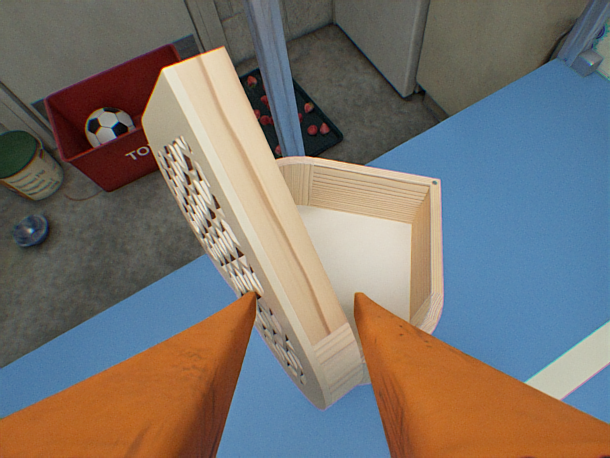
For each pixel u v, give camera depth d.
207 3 1.486
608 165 0.585
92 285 1.380
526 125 0.627
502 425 0.068
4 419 0.068
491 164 0.601
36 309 1.358
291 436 0.465
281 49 0.305
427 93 1.547
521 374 0.473
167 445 0.064
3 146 1.440
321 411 0.474
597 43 0.638
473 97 1.214
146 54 1.512
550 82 0.660
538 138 0.615
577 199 0.565
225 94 0.113
